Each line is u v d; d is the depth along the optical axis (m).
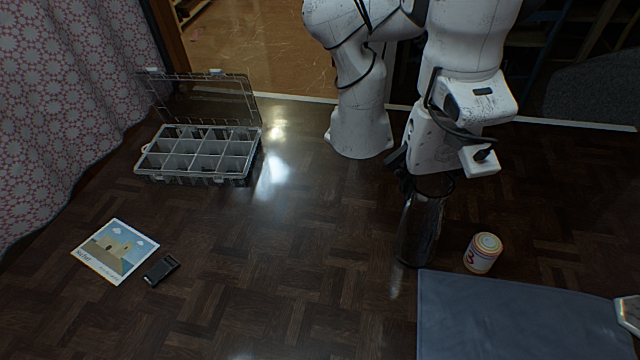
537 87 2.410
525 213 0.744
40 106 0.745
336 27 0.652
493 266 0.660
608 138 0.903
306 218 0.753
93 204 0.801
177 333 0.592
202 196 0.807
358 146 0.858
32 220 0.737
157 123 1.011
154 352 0.572
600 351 0.552
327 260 0.680
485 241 0.611
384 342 0.571
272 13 3.487
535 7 0.413
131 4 0.916
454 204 0.767
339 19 0.642
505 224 0.726
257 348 0.571
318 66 2.715
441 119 0.431
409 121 0.475
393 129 0.957
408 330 0.583
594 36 2.028
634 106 1.341
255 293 0.637
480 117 0.364
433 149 0.468
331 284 0.645
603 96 1.393
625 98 1.379
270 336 0.583
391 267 0.665
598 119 1.252
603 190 0.782
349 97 0.774
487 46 0.359
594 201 0.761
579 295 0.616
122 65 0.924
